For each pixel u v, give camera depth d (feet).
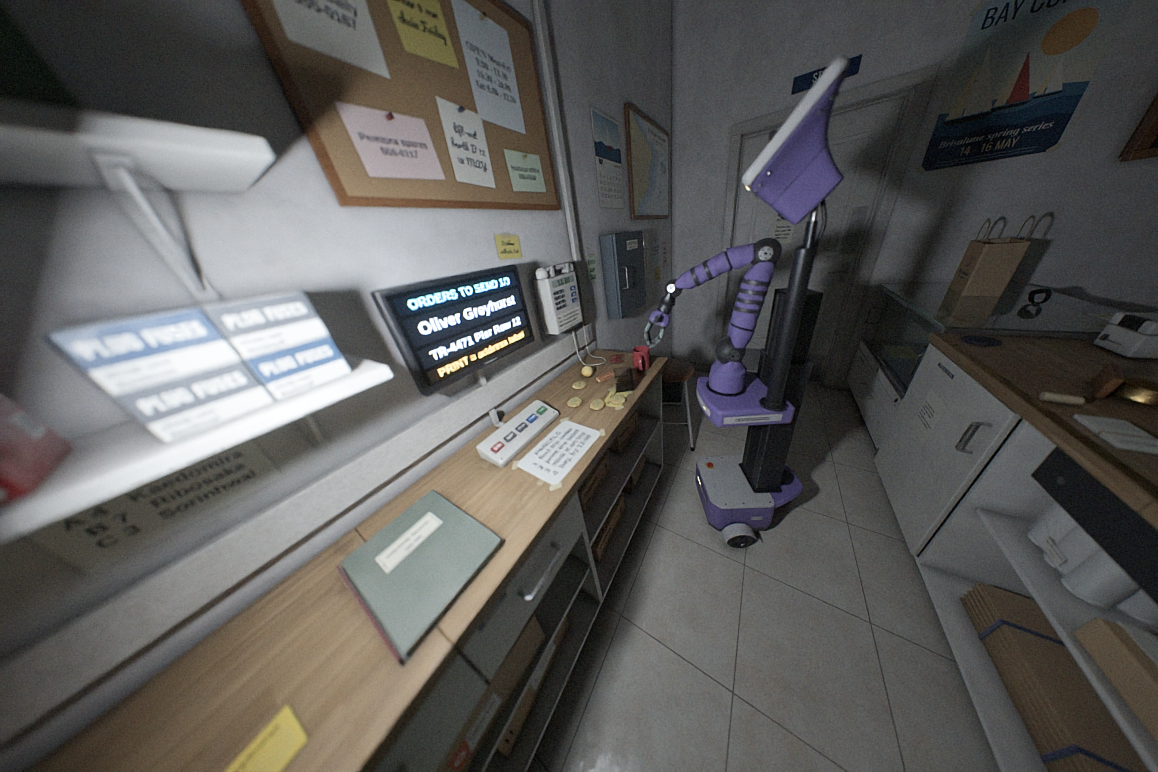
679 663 3.273
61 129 0.811
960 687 2.871
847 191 6.237
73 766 1.232
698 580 4.014
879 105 5.485
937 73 4.813
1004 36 4.362
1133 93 4.065
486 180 2.773
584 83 3.938
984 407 2.881
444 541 1.928
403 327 2.043
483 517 2.140
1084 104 4.283
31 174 1.022
